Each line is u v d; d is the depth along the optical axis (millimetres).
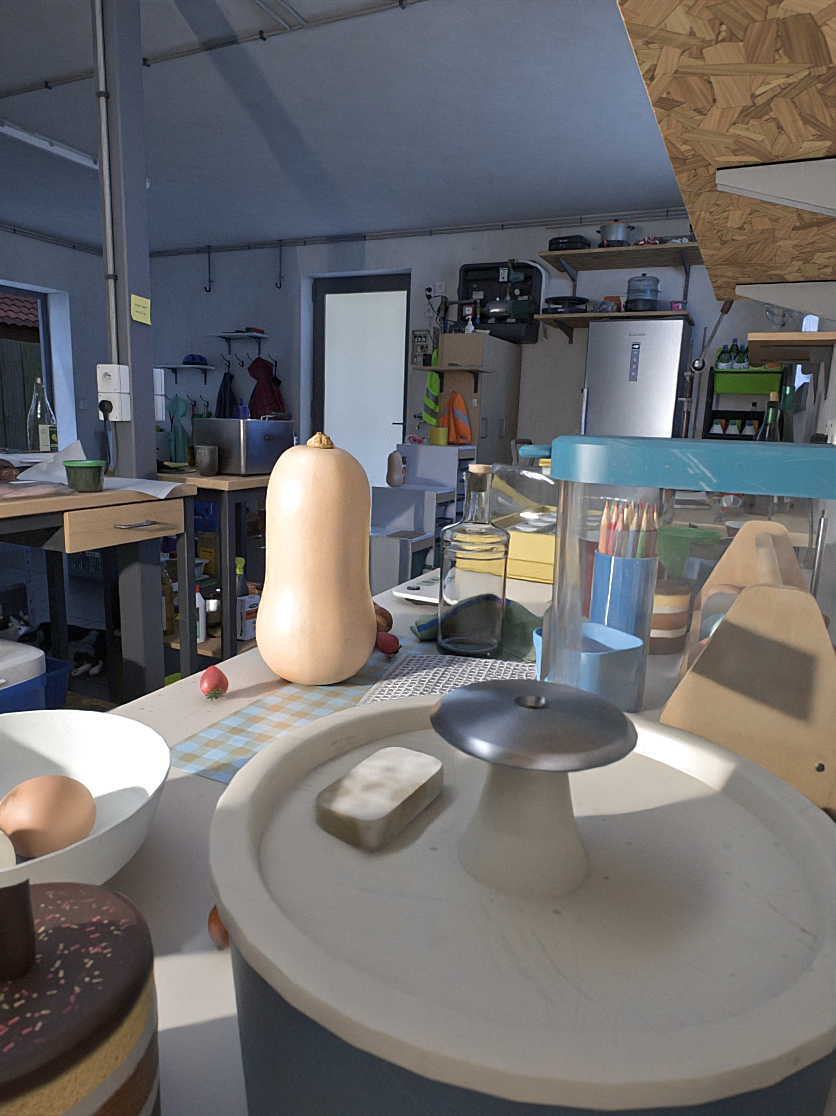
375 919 205
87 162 4283
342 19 2687
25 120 3813
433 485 4654
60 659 2493
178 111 3627
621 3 376
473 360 4812
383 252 5909
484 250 5548
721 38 406
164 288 6944
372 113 3567
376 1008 153
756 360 2329
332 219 5546
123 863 344
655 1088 139
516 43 2854
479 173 4385
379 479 6509
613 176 4353
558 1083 139
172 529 2086
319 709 599
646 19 390
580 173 4321
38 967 219
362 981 160
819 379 2181
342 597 619
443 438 4691
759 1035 149
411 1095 153
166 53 3036
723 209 726
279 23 2734
